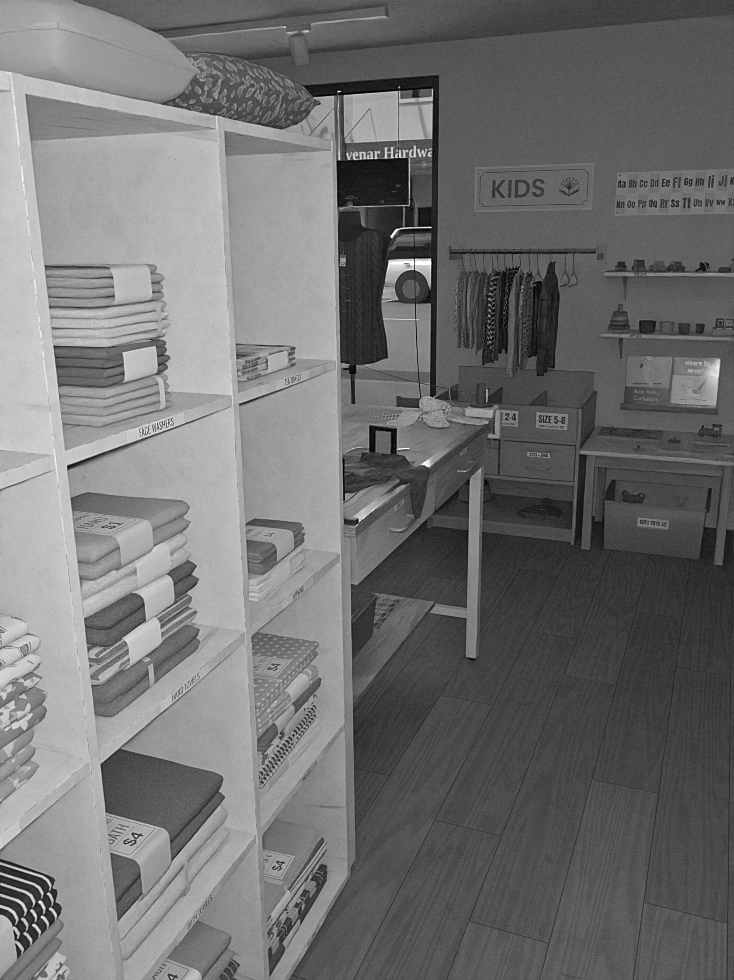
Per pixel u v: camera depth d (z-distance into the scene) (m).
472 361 4.805
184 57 1.199
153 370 1.205
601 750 2.628
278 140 1.407
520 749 2.638
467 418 2.850
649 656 3.199
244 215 1.691
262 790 1.668
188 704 1.550
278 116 1.455
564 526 4.365
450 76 4.453
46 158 1.359
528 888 2.082
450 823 2.313
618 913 2.002
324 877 1.999
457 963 1.872
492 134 4.452
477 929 1.962
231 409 1.355
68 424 1.154
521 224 4.516
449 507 4.667
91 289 1.089
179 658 1.340
